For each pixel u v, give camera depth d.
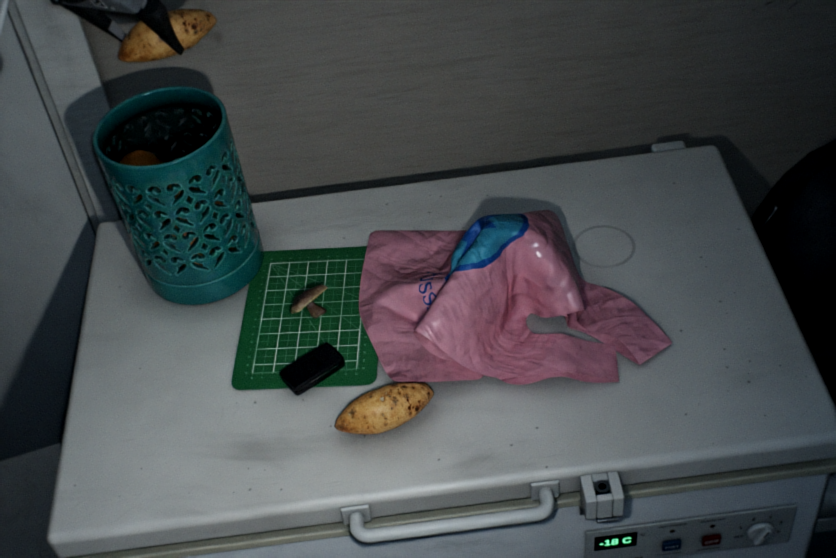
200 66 1.556
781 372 1.309
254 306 1.452
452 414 1.305
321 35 1.541
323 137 1.661
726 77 1.655
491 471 1.245
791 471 1.281
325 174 1.709
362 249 1.510
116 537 1.238
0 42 1.501
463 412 1.306
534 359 1.329
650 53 1.613
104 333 1.444
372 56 1.572
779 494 1.312
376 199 1.585
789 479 1.293
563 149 1.720
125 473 1.284
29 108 1.577
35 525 1.484
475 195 1.574
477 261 1.318
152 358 1.406
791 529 1.368
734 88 1.670
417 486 1.240
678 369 1.324
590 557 1.361
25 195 1.682
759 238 1.614
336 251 1.512
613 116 1.685
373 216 1.560
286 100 1.609
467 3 1.528
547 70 1.616
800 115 1.718
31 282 1.805
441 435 1.285
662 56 1.618
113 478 1.281
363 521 1.240
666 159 1.594
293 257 1.511
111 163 1.314
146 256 1.422
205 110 1.418
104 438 1.323
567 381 1.326
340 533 1.279
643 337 1.345
